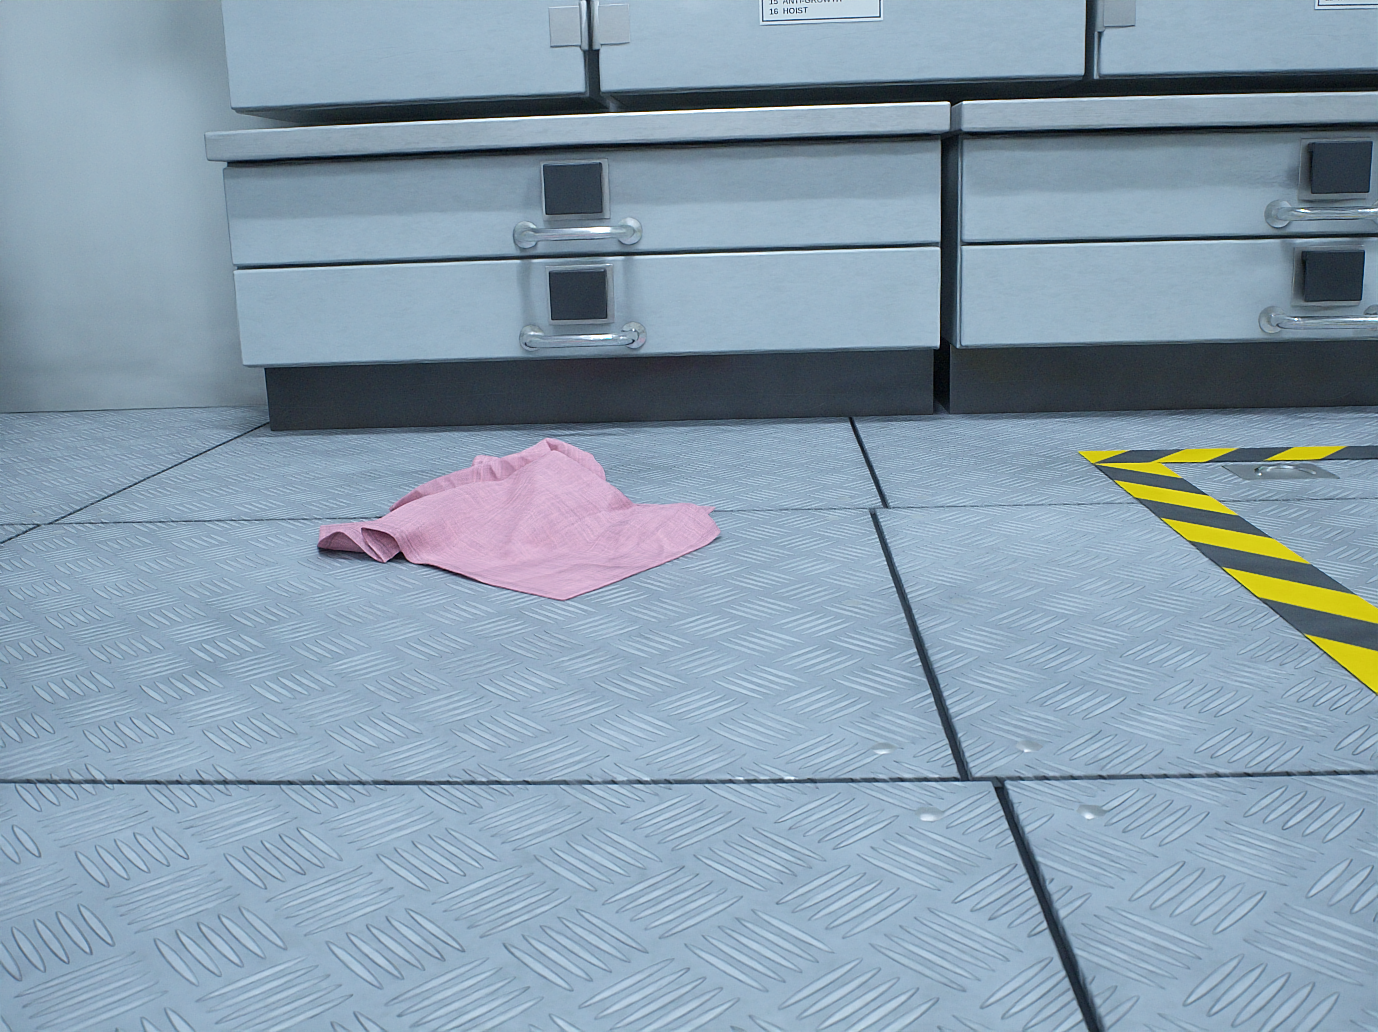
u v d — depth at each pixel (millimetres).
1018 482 1110
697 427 1433
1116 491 1065
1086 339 1366
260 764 589
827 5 1354
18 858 505
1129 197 1330
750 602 805
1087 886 461
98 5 1607
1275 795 524
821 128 1308
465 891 473
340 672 705
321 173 1370
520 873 485
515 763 582
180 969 427
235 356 1701
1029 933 433
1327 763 551
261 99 1409
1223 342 1378
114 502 1153
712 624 765
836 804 532
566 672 694
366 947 438
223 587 875
